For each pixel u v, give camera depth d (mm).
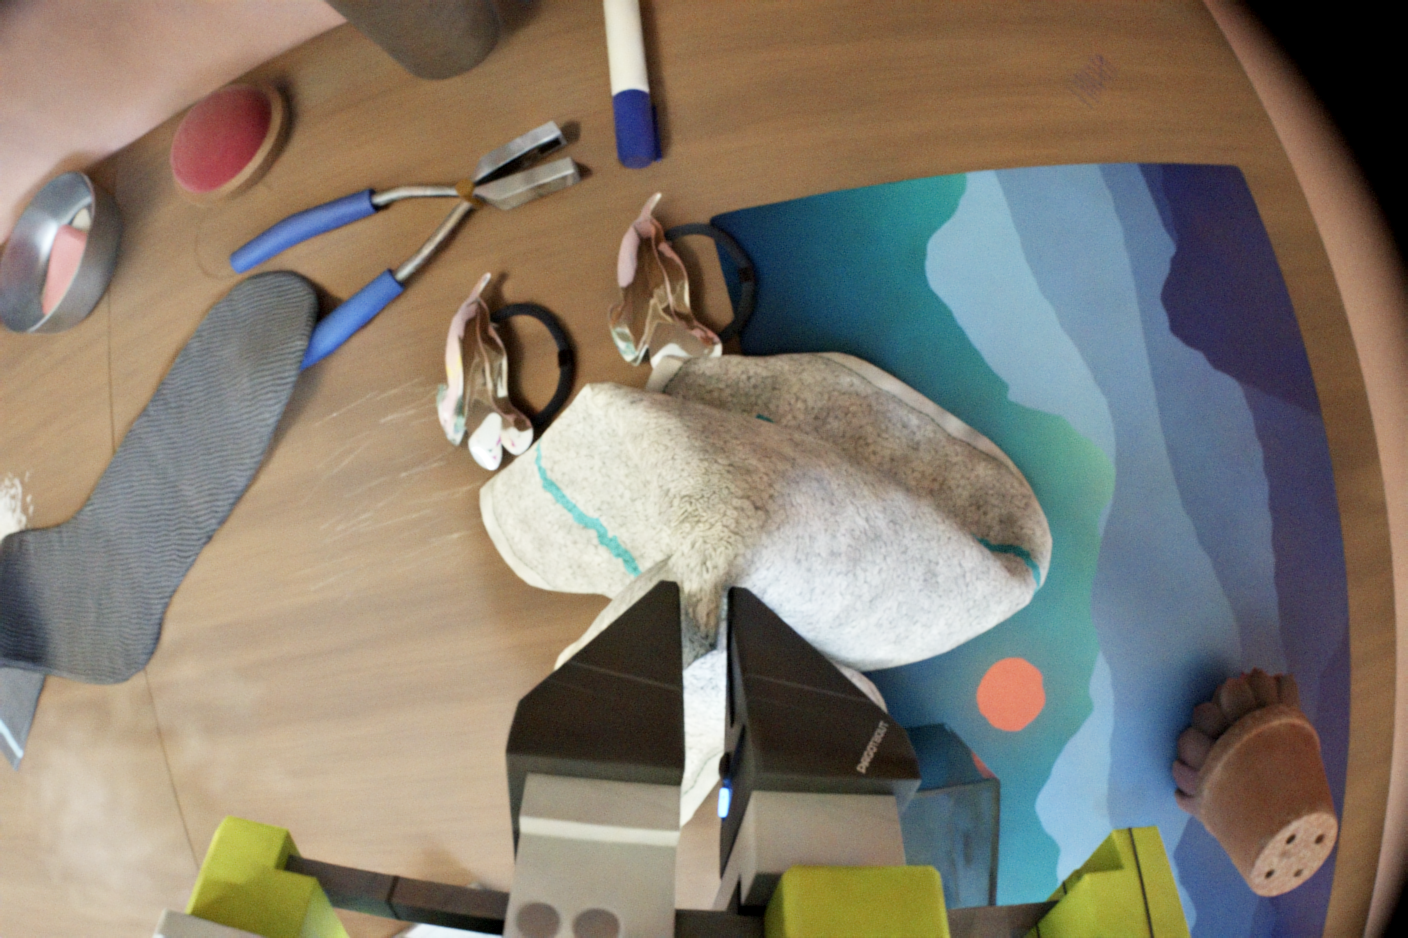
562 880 103
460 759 320
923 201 271
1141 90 243
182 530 341
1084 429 263
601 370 302
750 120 284
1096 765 266
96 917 381
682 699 125
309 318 312
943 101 267
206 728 348
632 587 202
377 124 318
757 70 282
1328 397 232
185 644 349
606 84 296
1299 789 174
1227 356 245
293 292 323
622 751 111
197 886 107
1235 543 249
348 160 321
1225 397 246
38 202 335
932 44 265
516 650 313
